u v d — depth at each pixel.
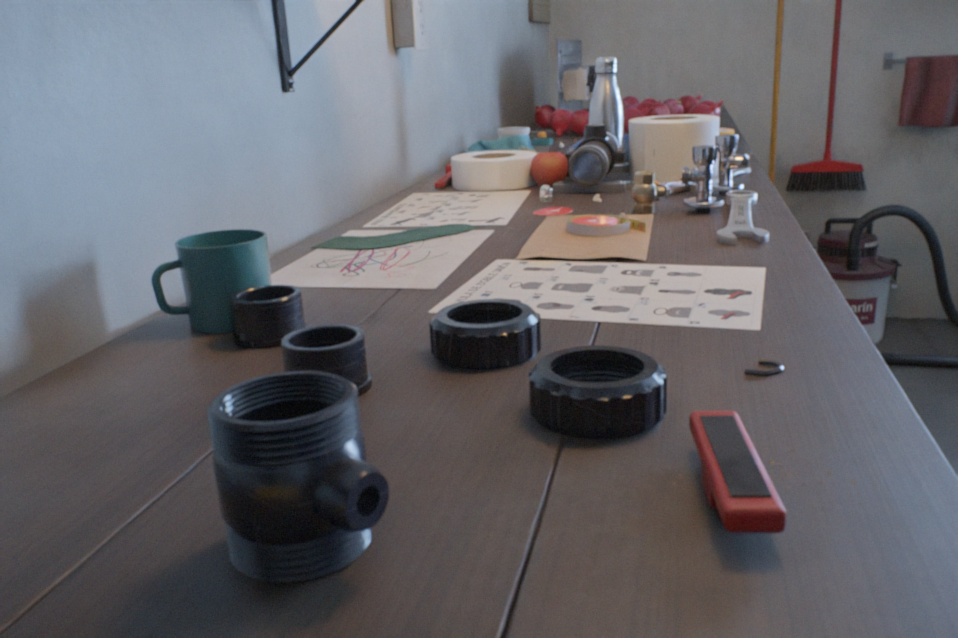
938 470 0.462
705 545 0.404
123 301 0.815
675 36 3.221
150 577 0.402
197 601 0.382
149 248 0.853
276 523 0.380
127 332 0.784
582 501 0.449
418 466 0.497
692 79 3.253
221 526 0.444
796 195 3.294
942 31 3.016
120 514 0.461
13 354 0.682
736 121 3.263
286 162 1.144
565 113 2.350
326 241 1.123
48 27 0.712
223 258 0.744
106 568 0.412
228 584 0.394
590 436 0.520
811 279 0.839
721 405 0.559
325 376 0.423
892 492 0.442
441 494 0.464
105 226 0.787
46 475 0.511
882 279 2.983
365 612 0.368
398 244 1.082
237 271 0.752
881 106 3.132
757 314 0.739
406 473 0.490
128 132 0.817
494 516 0.439
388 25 1.526
